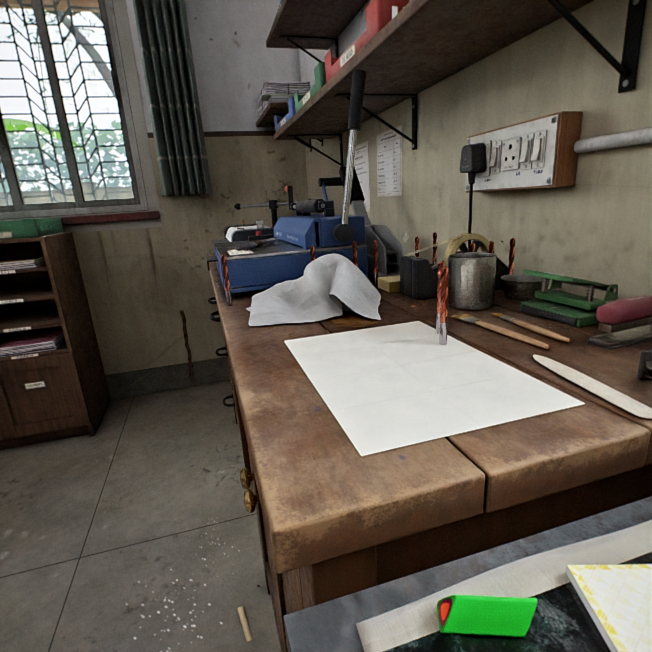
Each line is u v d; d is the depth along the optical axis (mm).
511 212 850
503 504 293
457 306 689
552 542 273
